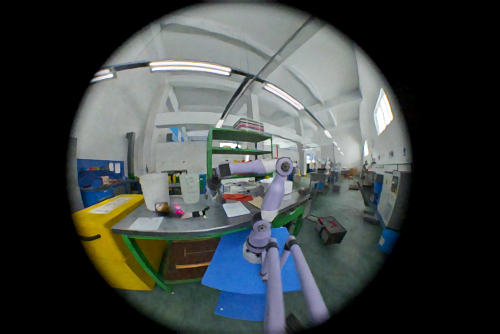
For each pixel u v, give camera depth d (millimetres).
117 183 936
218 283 172
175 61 449
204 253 706
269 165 283
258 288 152
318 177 2773
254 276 206
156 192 458
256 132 1296
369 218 558
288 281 155
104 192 570
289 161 270
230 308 220
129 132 1575
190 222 414
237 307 230
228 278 199
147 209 427
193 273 430
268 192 298
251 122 1241
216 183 385
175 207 503
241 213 548
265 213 291
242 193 986
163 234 281
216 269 238
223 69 754
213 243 890
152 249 442
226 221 461
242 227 454
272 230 512
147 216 352
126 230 184
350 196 1776
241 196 883
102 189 533
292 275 175
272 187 291
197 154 4453
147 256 335
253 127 1264
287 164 269
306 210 1326
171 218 410
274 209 283
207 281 174
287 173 273
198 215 480
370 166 2344
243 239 450
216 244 878
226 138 1369
